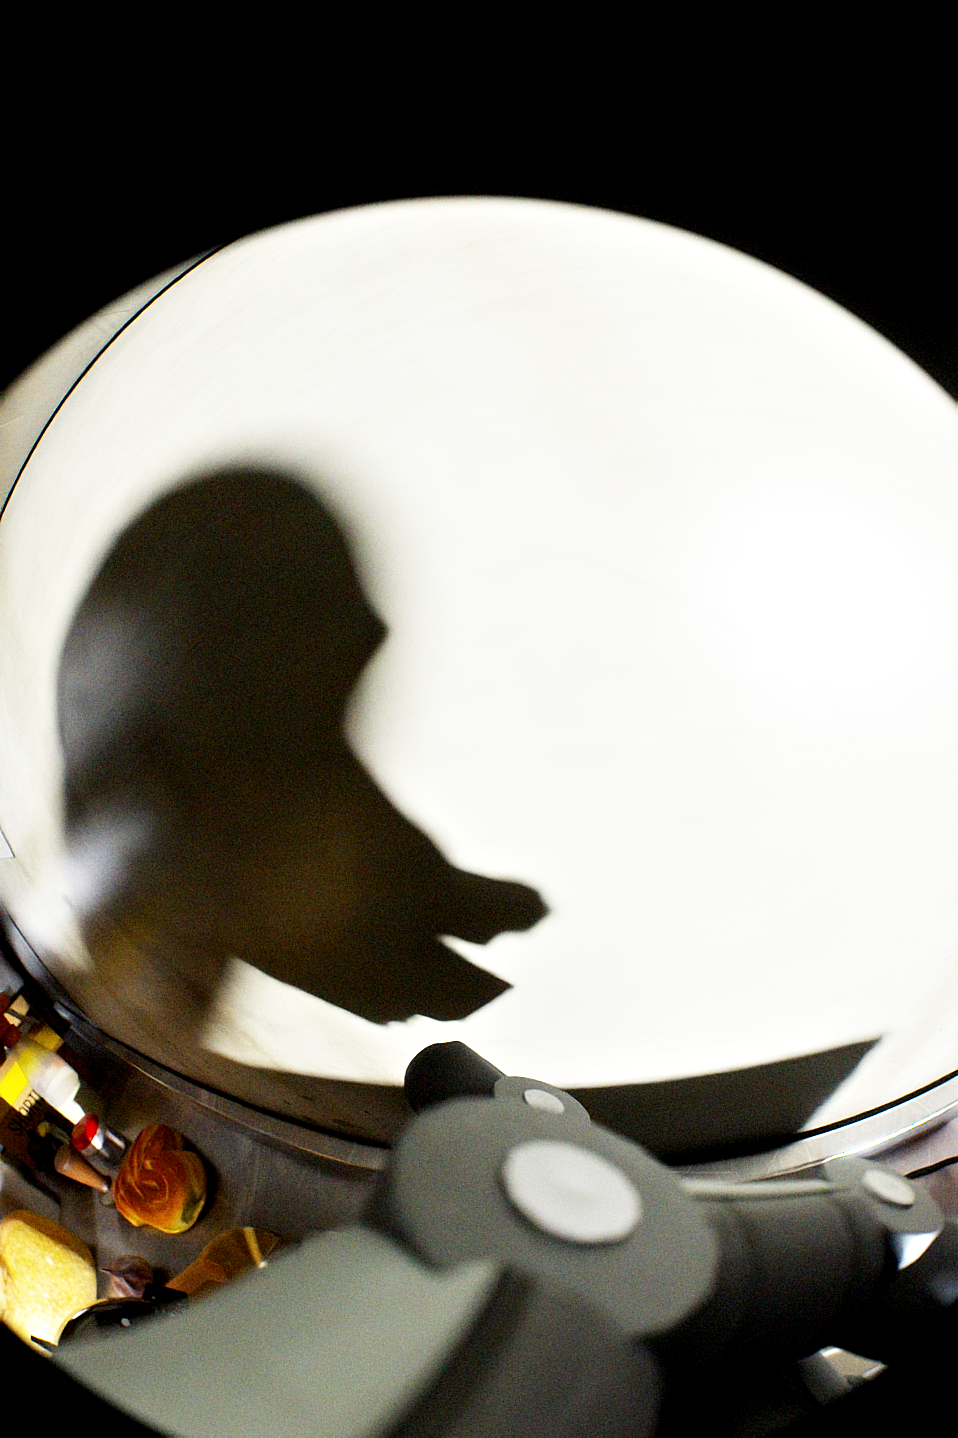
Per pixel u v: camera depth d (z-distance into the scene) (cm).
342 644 6.2
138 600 6.0
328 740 7.2
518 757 6.7
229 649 6.5
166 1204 19.3
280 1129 24.1
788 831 6.1
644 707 5.7
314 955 11.1
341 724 7.0
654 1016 9.5
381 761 7.3
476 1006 10.7
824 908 6.7
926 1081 9.8
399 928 9.6
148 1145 24.9
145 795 9.3
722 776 6.0
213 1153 28.6
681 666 5.2
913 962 6.7
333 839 8.5
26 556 5.0
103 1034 40.9
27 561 5.1
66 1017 48.8
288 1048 16.1
